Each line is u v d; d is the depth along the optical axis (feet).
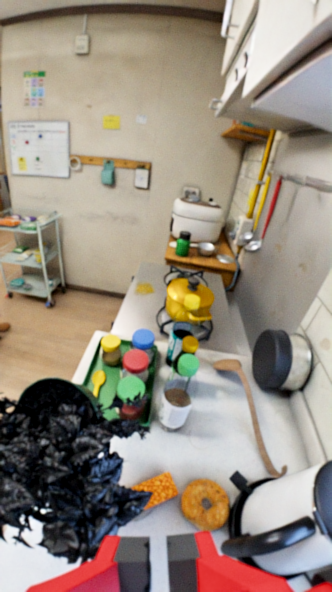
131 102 4.428
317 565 0.575
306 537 0.561
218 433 1.511
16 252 6.199
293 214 2.308
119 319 2.588
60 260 6.599
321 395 1.460
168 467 1.284
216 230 4.634
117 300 7.301
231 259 4.269
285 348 1.648
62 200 5.836
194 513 1.016
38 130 4.818
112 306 7.006
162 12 3.296
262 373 1.782
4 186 12.926
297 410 1.648
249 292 3.363
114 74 4.110
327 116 0.869
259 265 3.125
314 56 0.462
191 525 1.020
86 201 5.805
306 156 2.097
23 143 5.002
